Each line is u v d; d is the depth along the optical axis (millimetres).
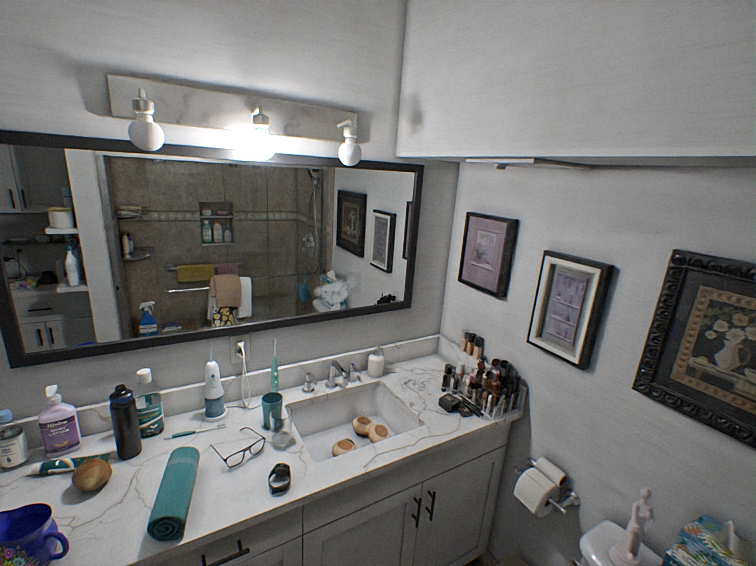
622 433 1178
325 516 1166
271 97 1228
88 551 864
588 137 842
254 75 1185
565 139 890
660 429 1083
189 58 1090
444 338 1883
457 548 1639
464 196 1691
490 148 1090
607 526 1177
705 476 1000
